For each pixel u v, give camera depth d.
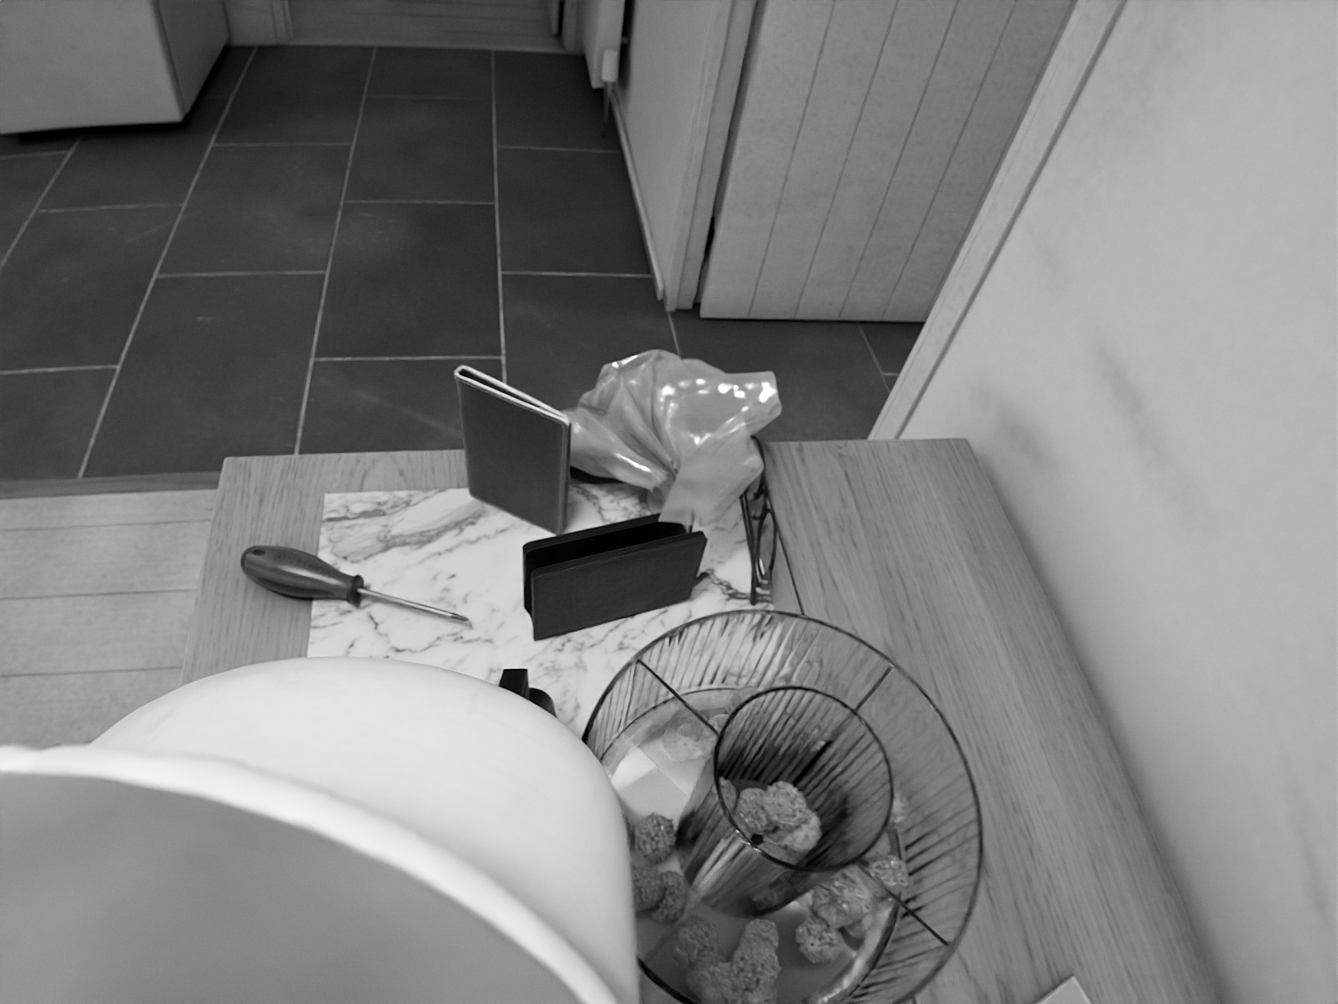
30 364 1.458
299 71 2.312
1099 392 0.519
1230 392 0.416
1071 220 0.533
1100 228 0.506
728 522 0.552
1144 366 0.478
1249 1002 0.400
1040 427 0.582
